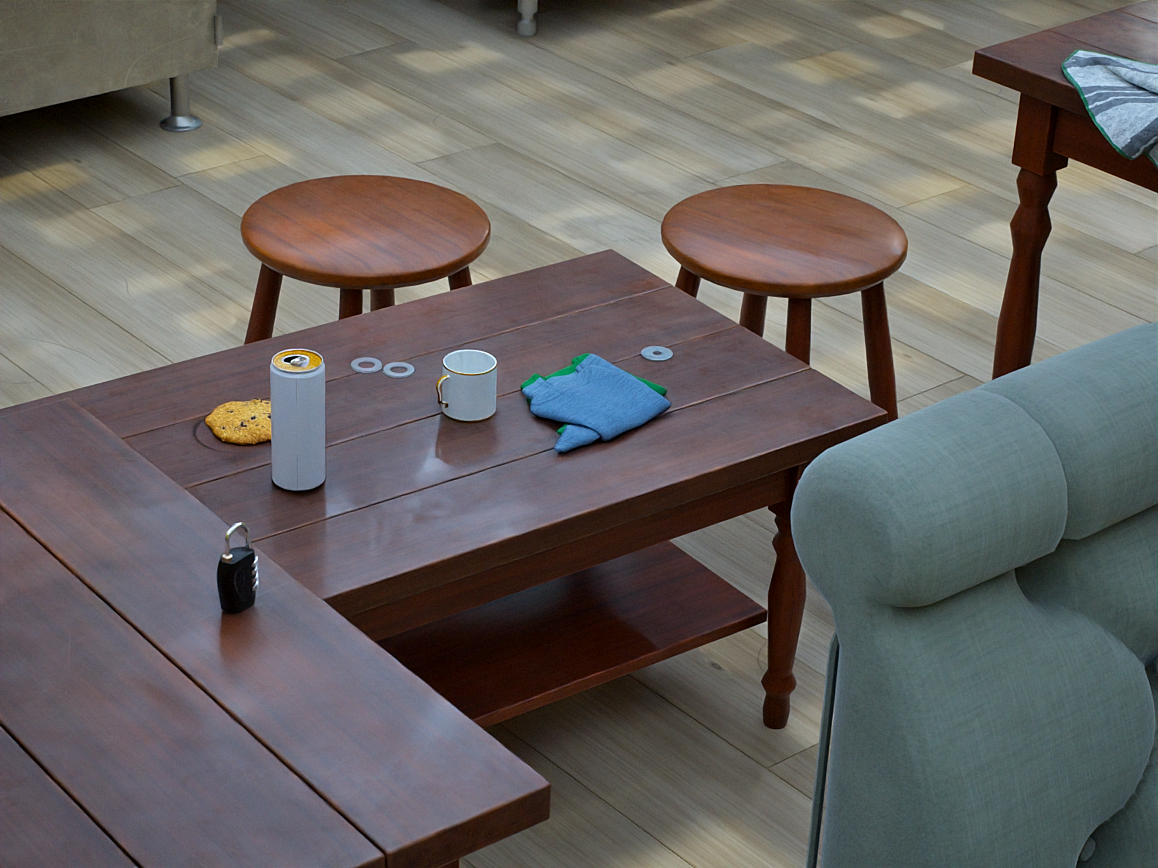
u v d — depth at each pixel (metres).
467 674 2.953
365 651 1.901
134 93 4.968
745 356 3.044
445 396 2.867
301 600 1.960
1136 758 2.044
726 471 2.806
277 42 5.260
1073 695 1.999
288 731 1.806
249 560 1.929
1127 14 3.299
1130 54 3.161
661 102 5.048
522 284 3.197
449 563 2.609
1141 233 4.565
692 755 3.087
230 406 2.855
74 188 4.542
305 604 1.955
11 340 3.998
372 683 1.864
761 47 5.358
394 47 5.263
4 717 1.807
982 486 1.906
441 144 4.801
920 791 1.924
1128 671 2.039
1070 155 3.155
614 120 4.949
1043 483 1.941
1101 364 2.040
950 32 5.495
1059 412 1.978
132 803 1.724
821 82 5.186
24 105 4.517
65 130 4.783
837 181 4.722
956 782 1.922
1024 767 1.963
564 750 3.085
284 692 1.849
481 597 2.738
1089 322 4.225
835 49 5.368
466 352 2.890
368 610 2.646
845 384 3.985
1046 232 3.239
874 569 1.888
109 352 3.976
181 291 4.183
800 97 5.104
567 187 4.642
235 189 4.569
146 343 4.009
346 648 1.904
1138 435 2.008
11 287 4.169
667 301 3.171
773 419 2.903
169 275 4.235
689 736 3.122
